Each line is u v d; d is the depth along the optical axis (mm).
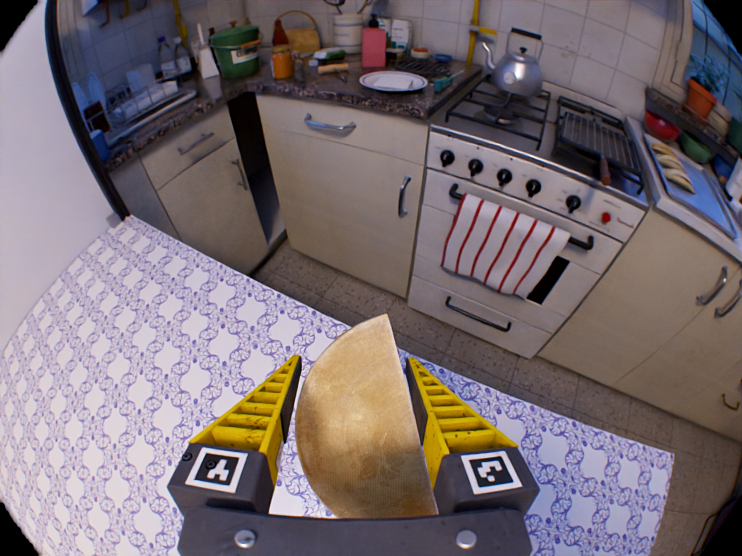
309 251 1454
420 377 165
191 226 1024
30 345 437
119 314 501
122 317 497
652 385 904
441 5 929
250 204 1258
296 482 349
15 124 318
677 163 606
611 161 577
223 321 499
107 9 631
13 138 329
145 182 792
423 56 1042
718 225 460
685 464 828
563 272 814
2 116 269
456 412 136
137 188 774
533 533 294
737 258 442
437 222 936
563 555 266
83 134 489
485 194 785
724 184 588
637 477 314
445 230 941
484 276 896
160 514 300
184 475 86
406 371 187
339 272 1550
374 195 1016
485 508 89
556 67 895
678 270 609
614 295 784
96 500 288
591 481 326
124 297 526
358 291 1478
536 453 363
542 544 282
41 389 383
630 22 609
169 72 1025
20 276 450
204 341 474
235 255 1295
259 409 131
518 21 844
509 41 916
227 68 968
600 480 325
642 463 326
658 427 979
